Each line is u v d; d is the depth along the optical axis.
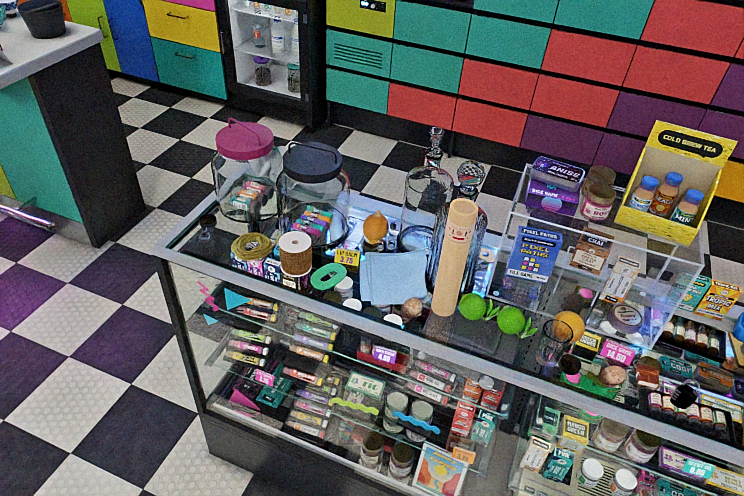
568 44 2.670
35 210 2.611
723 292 1.124
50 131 2.192
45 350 2.162
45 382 2.056
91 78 2.273
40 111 2.142
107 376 2.088
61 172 2.336
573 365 1.048
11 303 2.331
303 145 1.190
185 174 3.084
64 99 2.181
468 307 1.103
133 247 2.623
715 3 2.349
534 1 2.612
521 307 1.165
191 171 3.108
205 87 3.582
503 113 3.014
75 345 2.187
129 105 3.629
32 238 2.635
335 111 3.523
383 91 3.219
